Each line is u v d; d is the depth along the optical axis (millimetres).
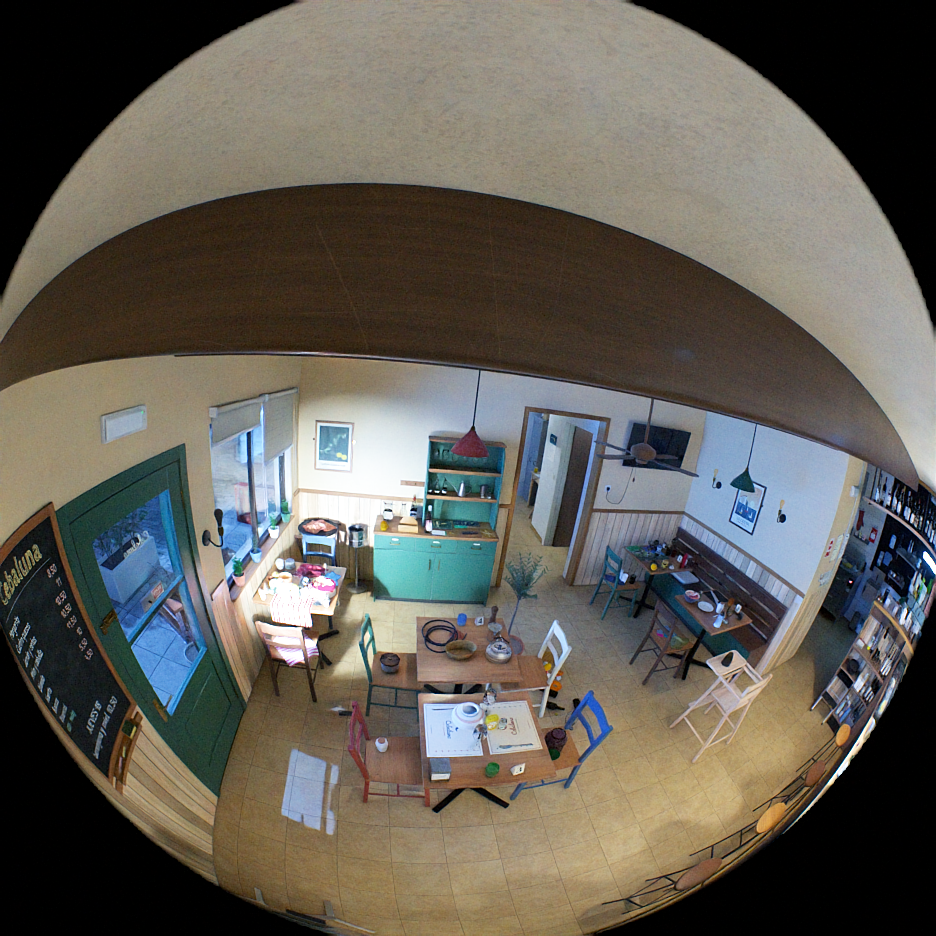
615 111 98
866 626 1432
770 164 73
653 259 249
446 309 245
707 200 150
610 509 4463
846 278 117
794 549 2601
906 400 187
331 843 1123
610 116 104
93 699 489
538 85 92
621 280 252
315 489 3967
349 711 2372
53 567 523
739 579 3341
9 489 280
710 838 755
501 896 779
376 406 3824
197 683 1491
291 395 3384
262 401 2621
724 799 1173
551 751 1712
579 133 128
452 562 3886
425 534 3783
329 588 2752
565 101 101
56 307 165
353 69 79
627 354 268
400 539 3751
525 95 102
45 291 142
